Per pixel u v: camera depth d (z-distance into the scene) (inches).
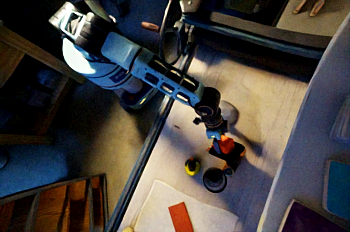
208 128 25.96
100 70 39.46
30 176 74.95
